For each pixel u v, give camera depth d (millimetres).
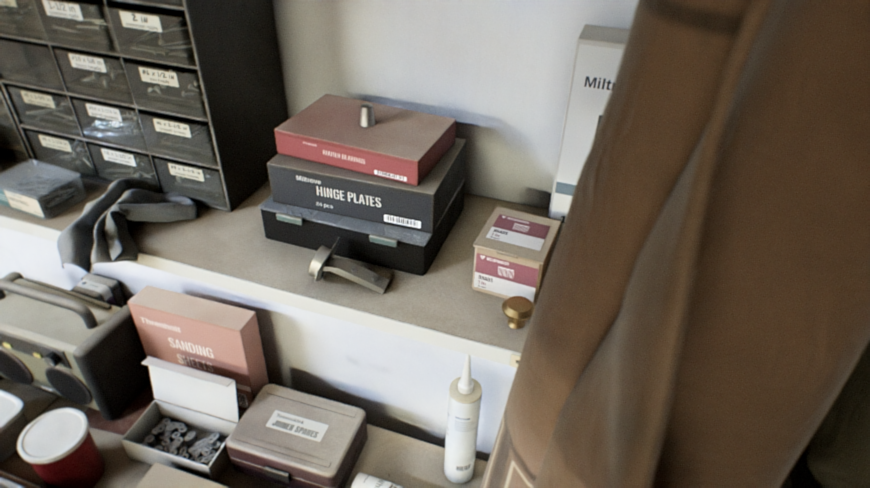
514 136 723
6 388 1146
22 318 1055
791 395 206
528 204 771
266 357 1162
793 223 170
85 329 1036
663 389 131
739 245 177
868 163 157
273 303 1060
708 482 245
